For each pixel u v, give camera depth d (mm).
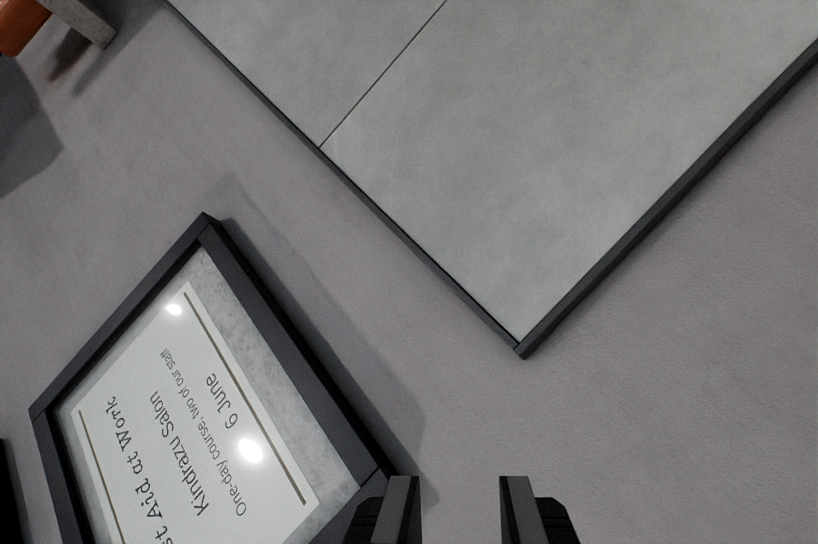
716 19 438
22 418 697
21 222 862
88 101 892
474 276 461
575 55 487
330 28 656
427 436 445
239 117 698
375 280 519
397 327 491
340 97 610
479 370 443
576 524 376
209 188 679
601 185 436
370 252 533
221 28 765
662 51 450
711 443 356
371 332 502
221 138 701
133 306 632
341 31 645
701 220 404
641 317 400
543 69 498
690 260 398
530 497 129
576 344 415
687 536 346
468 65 540
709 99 420
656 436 372
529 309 429
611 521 367
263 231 611
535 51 508
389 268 516
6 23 905
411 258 509
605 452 382
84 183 816
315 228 577
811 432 336
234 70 715
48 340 727
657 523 356
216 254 597
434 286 487
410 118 552
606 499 373
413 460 444
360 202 560
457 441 432
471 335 456
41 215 842
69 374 644
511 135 490
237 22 751
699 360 375
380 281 516
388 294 507
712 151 404
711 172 412
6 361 754
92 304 710
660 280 403
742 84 412
